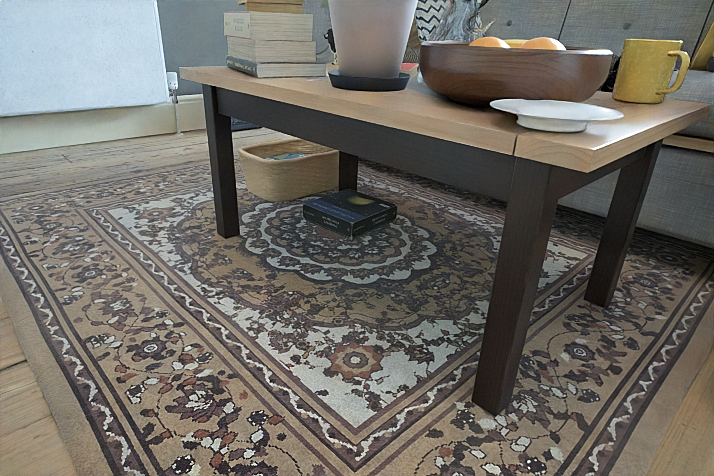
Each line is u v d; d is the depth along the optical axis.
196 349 0.766
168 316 0.848
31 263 1.010
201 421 0.629
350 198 1.316
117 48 1.882
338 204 1.268
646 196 1.068
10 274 0.964
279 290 0.945
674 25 1.424
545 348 0.802
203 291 0.931
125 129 2.088
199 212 1.312
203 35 2.215
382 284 0.982
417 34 1.559
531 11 1.736
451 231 1.253
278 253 1.096
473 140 0.527
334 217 1.192
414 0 0.733
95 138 2.014
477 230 1.266
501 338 0.608
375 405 0.667
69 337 0.783
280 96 0.777
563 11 1.657
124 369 0.717
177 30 2.125
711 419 0.676
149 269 1.004
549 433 0.632
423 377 0.725
